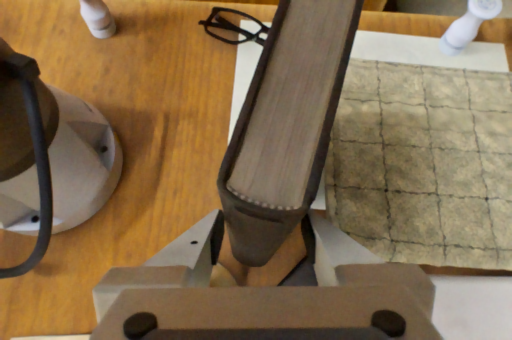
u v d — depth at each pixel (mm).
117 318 67
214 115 343
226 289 76
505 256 292
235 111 346
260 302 71
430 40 388
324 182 324
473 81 352
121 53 363
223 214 160
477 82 352
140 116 339
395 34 388
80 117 270
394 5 869
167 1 389
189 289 76
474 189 312
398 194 307
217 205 312
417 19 398
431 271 301
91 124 284
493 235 298
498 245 295
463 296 291
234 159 116
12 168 222
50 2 381
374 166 315
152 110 342
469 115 338
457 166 319
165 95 348
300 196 113
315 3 140
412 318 66
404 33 390
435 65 376
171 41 371
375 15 397
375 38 385
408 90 344
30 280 283
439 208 304
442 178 314
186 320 66
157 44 369
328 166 312
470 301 289
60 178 254
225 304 71
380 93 341
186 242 121
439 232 297
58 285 283
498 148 327
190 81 355
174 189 315
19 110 202
